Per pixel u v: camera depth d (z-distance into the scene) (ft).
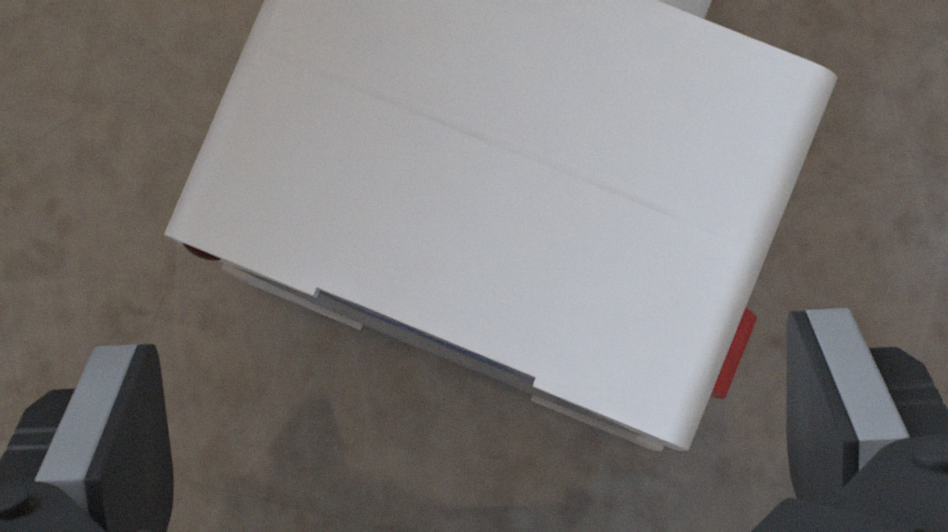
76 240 1.098
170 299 1.094
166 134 1.103
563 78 0.850
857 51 1.096
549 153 0.847
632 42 0.850
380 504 1.079
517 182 0.846
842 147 1.091
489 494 1.078
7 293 1.097
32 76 1.108
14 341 1.094
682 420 0.834
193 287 1.094
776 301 1.084
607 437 1.079
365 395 1.085
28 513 0.615
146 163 1.102
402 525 1.078
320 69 0.853
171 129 1.103
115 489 0.666
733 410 1.079
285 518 1.080
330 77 0.853
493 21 0.853
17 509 0.612
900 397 0.695
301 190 0.848
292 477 1.082
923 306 1.081
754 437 1.077
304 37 0.855
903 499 0.592
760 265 0.846
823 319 0.730
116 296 1.095
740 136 0.845
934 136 1.090
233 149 0.851
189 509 1.082
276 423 1.085
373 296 0.843
